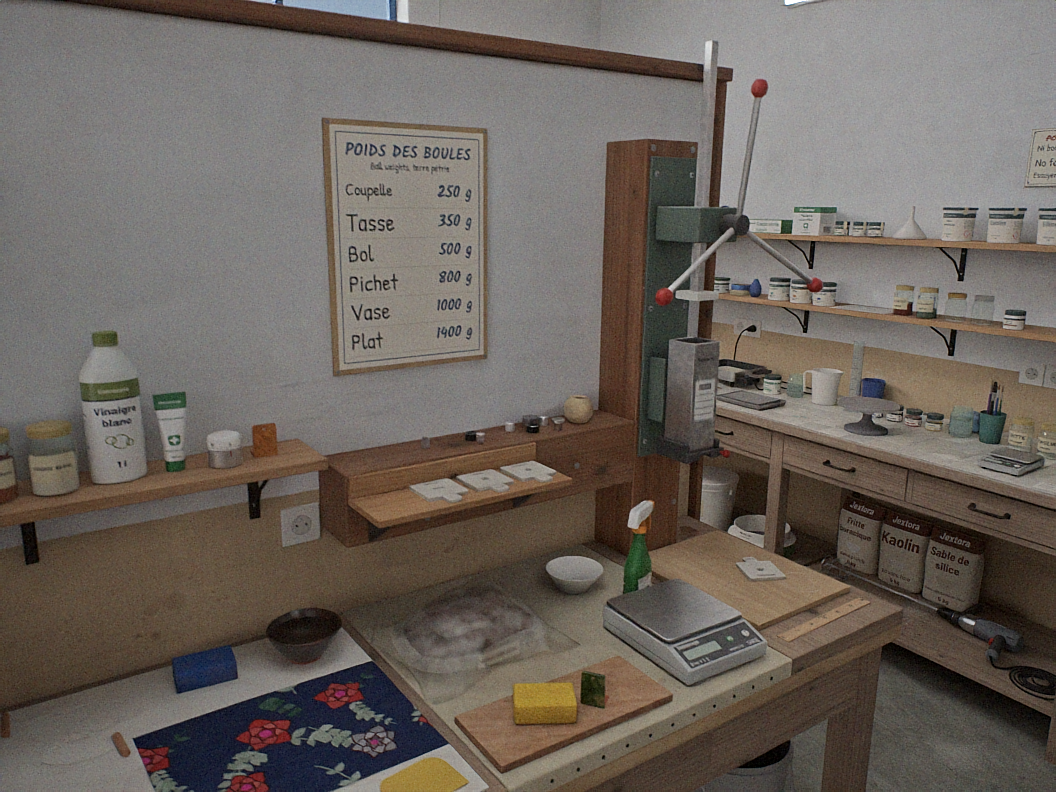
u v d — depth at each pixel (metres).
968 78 3.178
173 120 1.499
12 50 1.348
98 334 1.410
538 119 1.933
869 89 3.513
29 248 1.412
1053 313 3.030
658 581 2.047
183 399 1.522
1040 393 3.099
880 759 2.661
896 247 3.496
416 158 1.767
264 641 1.754
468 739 1.441
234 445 1.544
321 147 1.659
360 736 1.444
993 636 3.002
